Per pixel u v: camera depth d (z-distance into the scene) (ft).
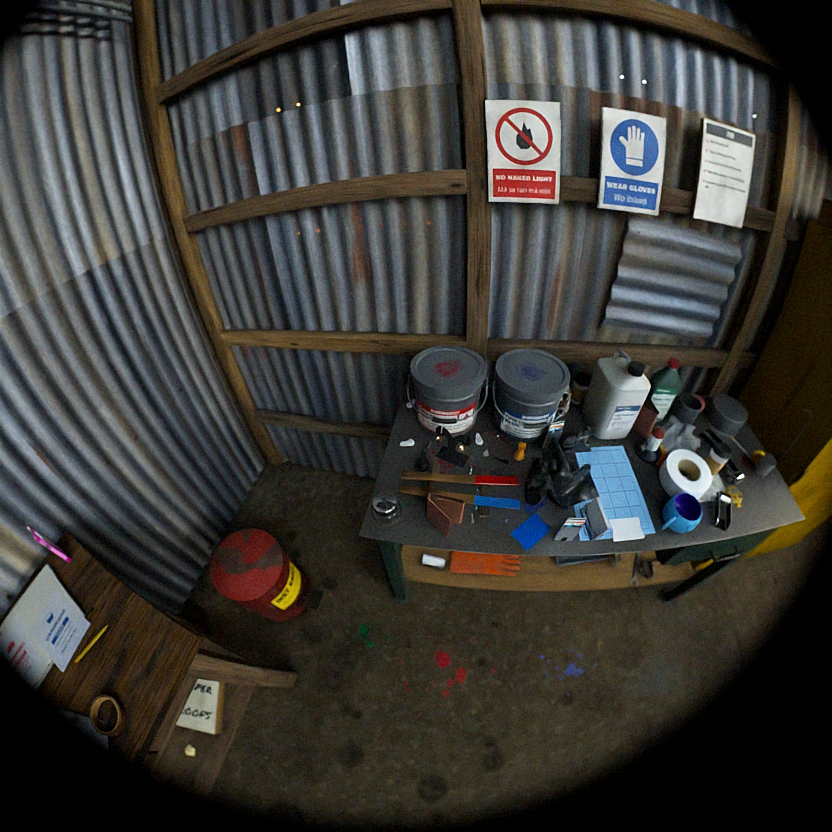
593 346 3.042
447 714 2.170
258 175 3.062
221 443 4.805
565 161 2.288
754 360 2.355
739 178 1.541
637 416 2.579
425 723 2.102
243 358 4.785
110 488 2.729
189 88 2.493
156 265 3.420
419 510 2.380
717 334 2.562
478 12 1.629
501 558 3.398
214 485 4.601
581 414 2.996
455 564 3.439
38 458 1.892
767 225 1.626
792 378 1.681
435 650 2.941
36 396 1.964
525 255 2.919
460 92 2.204
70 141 1.892
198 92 2.616
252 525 4.850
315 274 3.606
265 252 3.654
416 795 1.282
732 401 2.285
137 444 3.174
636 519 1.842
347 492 5.408
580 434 2.544
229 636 3.112
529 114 2.000
